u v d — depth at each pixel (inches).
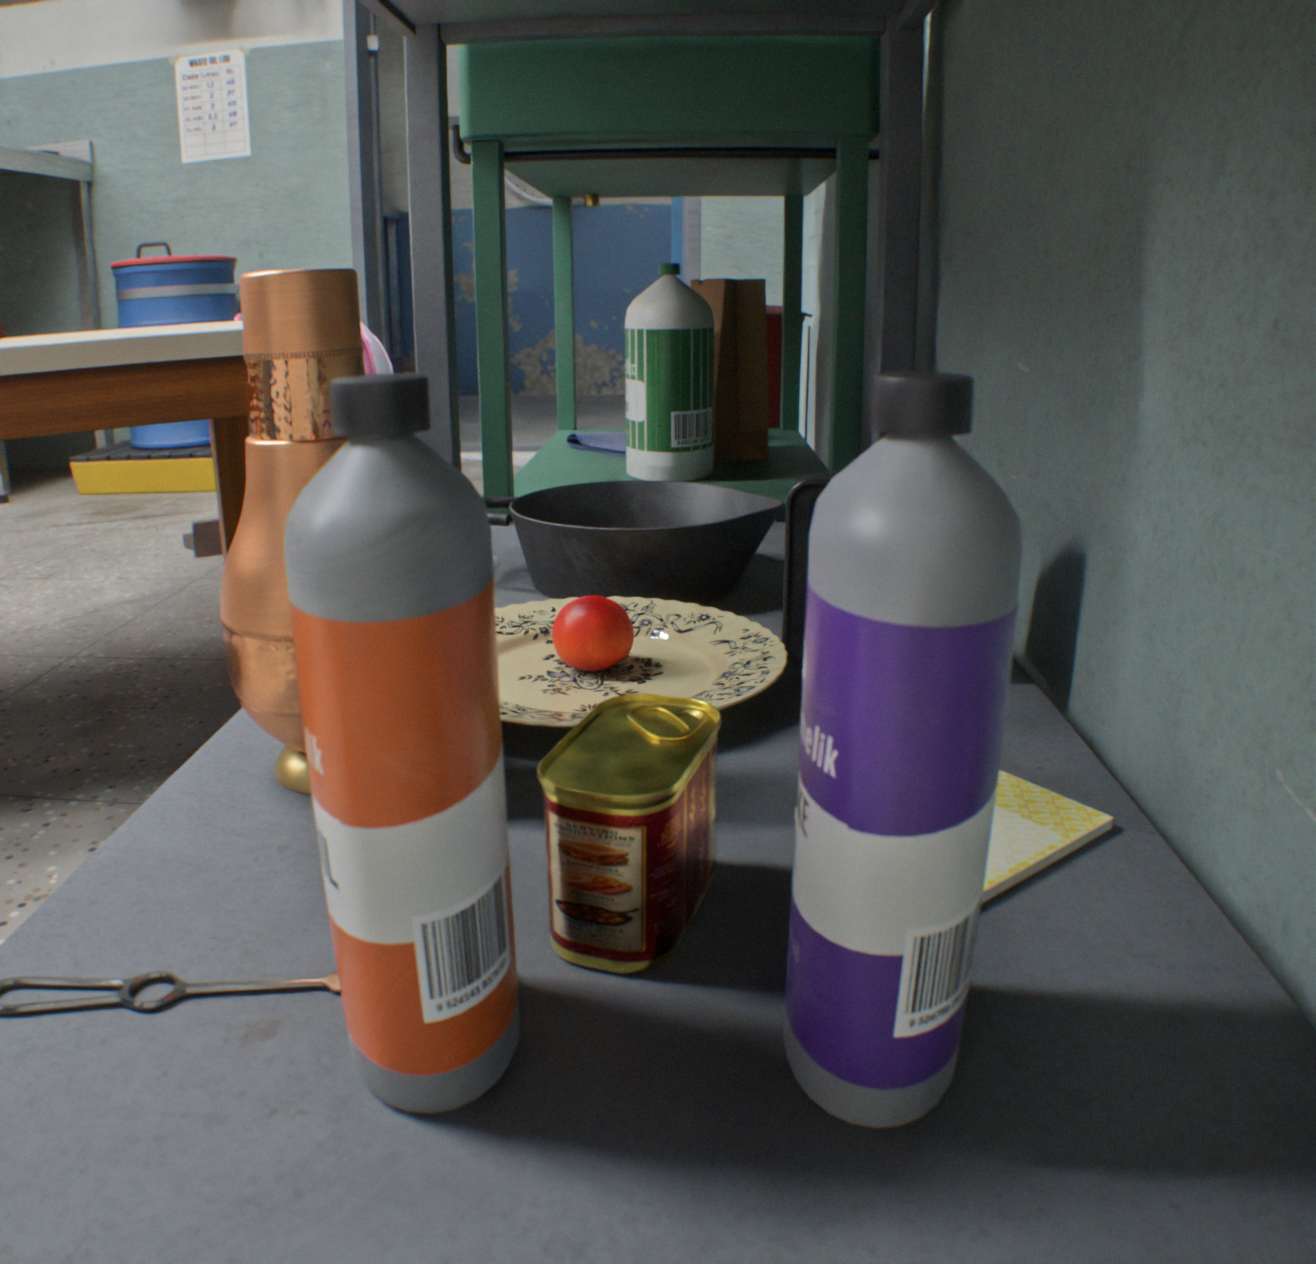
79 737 42.32
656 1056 14.37
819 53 43.53
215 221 109.04
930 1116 13.03
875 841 11.60
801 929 13.10
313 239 109.20
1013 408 33.28
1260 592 17.97
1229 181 18.48
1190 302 20.47
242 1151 12.43
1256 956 15.90
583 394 186.61
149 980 15.69
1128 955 16.18
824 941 12.53
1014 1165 12.10
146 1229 11.13
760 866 19.37
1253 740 18.13
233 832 20.59
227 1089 13.52
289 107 104.98
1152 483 22.71
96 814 35.75
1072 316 27.56
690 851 16.89
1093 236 25.72
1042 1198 11.56
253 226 109.04
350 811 11.84
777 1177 12.14
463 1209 11.68
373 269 112.91
